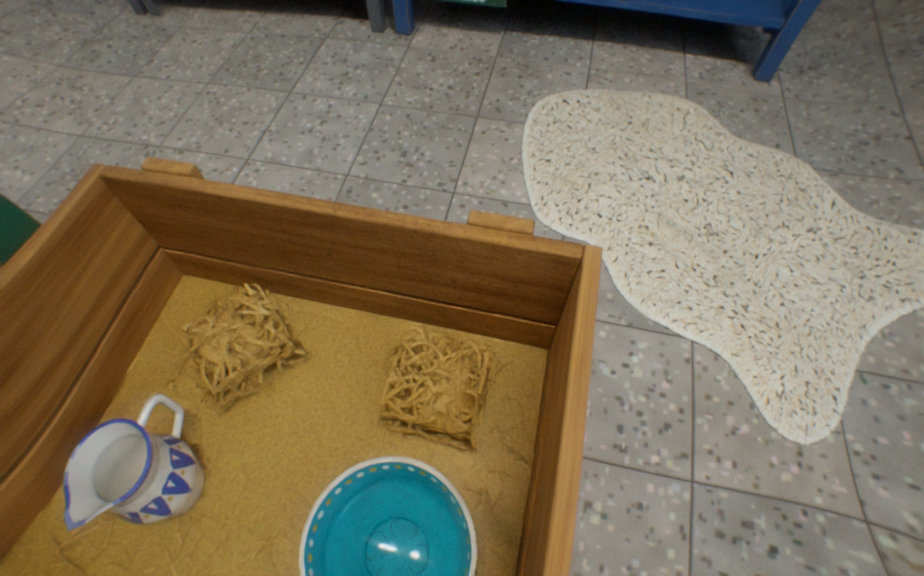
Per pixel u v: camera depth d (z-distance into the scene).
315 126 1.180
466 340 0.509
